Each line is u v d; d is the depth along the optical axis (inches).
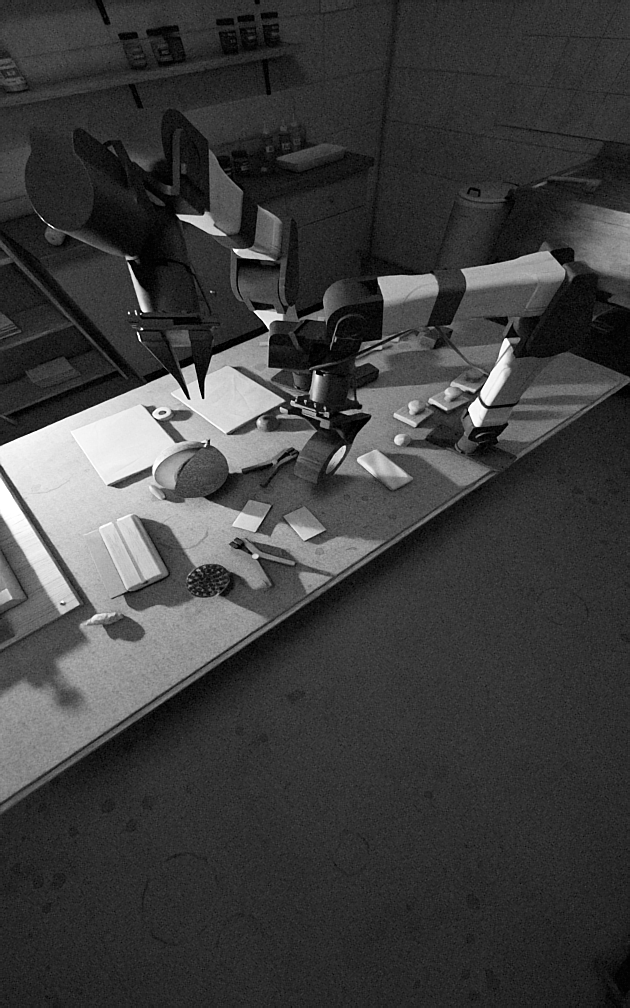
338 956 35.43
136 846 40.58
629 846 38.60
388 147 85.45
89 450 30.78
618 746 43.31
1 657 22.23
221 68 59.46
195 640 22.20
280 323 15.63
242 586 23.94
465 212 70.06
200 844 40.40
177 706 47.97
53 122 53.86
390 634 51.59
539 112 62.99
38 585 24.25
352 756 44.08
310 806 41.71
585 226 54.30
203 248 64.56
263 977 34.94
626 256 53.55
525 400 32.03
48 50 48.41
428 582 55.46
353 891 37.80
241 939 36.36
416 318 14.34
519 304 13.78
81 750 19.74
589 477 64.45
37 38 47.16
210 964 35.56
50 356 82.08
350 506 26.92
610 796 40.88
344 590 55.44
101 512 27.75
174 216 11.19
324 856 39.36
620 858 38.14
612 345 73.09
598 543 57.54
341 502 27.15
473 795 41.52
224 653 22.11
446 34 64.06
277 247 17.30
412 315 14.15
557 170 67.22
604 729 44.29
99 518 27.46
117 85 50.74
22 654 22.26
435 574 56.10
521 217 59.30
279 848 39.89
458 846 39.26
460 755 43.60
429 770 42.96
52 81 50.71
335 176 66.51
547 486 63.86
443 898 37.20
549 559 56.50
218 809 41.98
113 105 55.94
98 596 24.06
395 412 30.86
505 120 66.94
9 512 27.66
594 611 51.91
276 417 32.43
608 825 39.58
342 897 37.60
